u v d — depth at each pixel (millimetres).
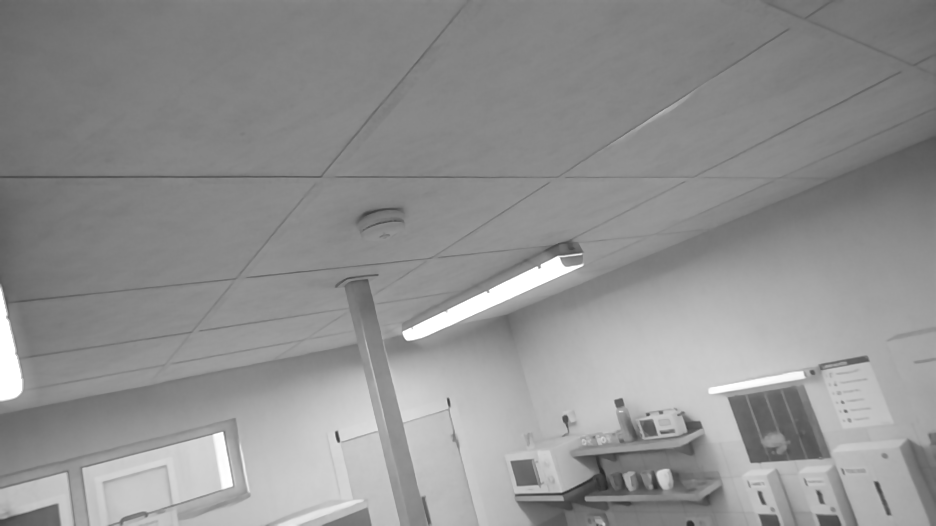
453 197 1318
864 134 1834
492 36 740
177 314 1646
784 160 1878
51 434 2518
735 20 874
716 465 3041
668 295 3179
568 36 789
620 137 1231
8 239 908
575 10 734
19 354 1592
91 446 2587
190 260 1240
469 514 3557
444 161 1098
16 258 985
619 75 948
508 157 1170
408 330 3058
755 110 1310
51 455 2495
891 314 2360
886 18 1016
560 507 3850
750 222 2787
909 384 2204
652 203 1958
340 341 3157
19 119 638
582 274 3235
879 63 1232
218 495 2866
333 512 2635
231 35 604
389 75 761
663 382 3254
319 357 3336
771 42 979
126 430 2683
